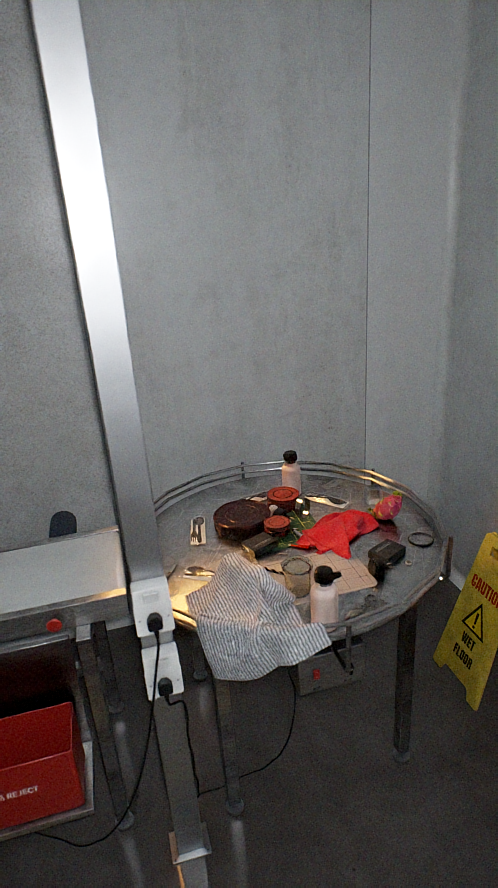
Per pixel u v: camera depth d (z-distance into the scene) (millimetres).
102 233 1082
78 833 1843
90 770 1619
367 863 1705
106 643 2148
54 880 1717
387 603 1572
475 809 1833
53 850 1799
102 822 1871
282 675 2404
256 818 1851
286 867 1709
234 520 1971
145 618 1365
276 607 1576
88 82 991
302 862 1719
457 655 2290
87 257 1090
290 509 2072
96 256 1093
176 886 1680
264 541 1861
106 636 2137
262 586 1540
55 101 989
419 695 2264
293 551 1848
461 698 2237
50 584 1676
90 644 1565
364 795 1900
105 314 1135
